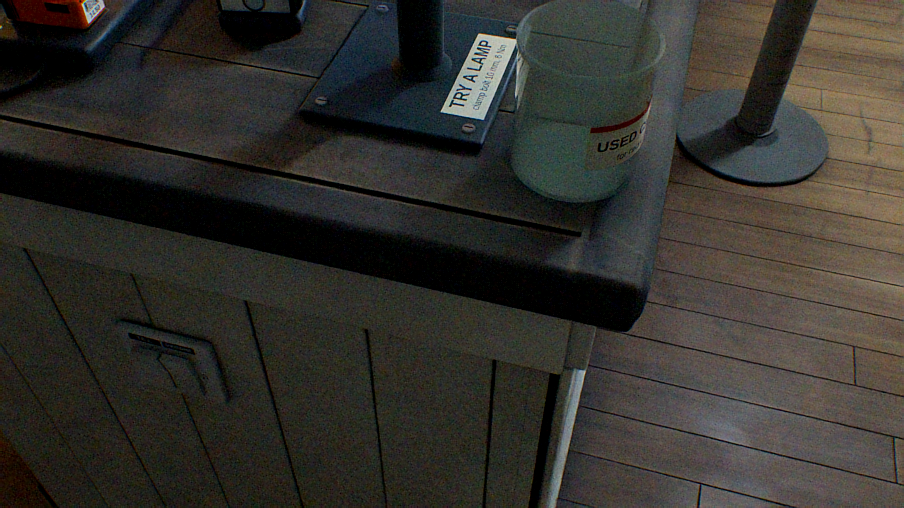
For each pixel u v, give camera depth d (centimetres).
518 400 62.0
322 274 55.5
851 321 156.4
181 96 58.9
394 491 79.0
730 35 221.6
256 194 52.1
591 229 50.5
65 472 101.6
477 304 53.1
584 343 54.1
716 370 148.9
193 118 57.3
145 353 69.4
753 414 142.8
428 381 63.6
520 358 55.9
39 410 89.9
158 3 67.3
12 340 79.2
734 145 188.0
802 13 165.0
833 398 144.9
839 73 209.9
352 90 58.3
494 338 55.2
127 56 62.3
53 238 61.8
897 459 136.9
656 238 50.6
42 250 63.5
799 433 140.3
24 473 135.4
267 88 59.6
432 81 59.0
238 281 59.0
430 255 49.8
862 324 155.9
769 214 175.8
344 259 52.4
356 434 73.1
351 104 57.3
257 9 62.7
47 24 61.1
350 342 62.8
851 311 158.0
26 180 56.1
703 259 167.1
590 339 53.7
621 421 141.9
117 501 103.6
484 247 49.0
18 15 61.0
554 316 50.7
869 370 148.9
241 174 53.4
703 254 168.0
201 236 55.1
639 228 50.0
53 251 63.2
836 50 216.8
